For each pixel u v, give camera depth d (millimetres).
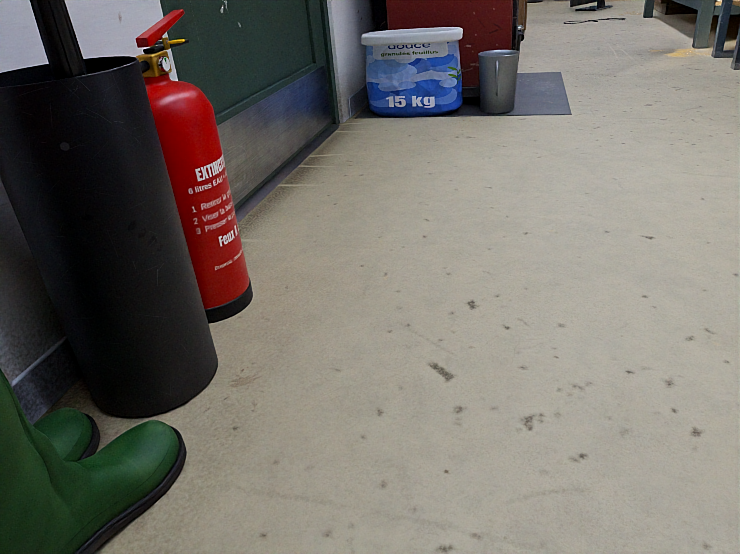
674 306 974
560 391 813
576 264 1129
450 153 1816
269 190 1643
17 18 783
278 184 1688
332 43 2125
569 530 618
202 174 930
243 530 652
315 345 960
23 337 825
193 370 850
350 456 738
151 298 760
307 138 1966
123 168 682
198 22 1295
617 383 818
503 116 2166
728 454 689
